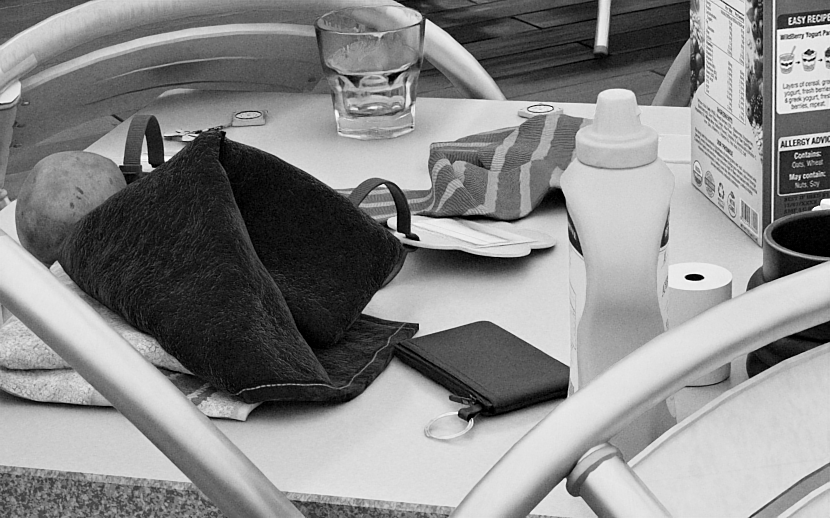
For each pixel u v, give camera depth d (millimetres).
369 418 1228
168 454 1065
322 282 1311
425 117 1754
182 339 1245
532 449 1027
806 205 1440
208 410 1235
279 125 1754
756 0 1399
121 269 1294
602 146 1105
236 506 1076
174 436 1059
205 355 1236
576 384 1146
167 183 1300
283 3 1757
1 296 1058
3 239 1064
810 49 1405
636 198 1102
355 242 1321
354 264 1317
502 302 1379
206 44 1774
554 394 1234
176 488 1165
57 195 1440
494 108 1768
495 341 1290
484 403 1216
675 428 1054
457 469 1163
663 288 1117
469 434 1202
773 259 1200
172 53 1775
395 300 1391
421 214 1498
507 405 1219
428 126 1732
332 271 1315
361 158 1665
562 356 1295
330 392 1238
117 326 1292
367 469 1168
